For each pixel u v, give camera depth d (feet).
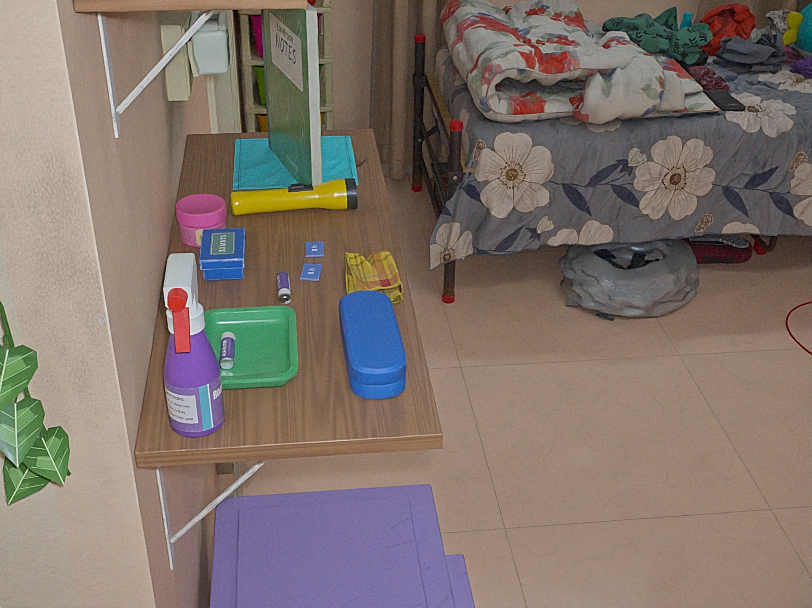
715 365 9.128
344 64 11.696
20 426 2.629
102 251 2.669
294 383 3.298
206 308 3.672
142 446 3.021
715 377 8.973
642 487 7.749
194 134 5.019
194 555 4.481
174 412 3.017
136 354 3.147
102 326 2.717
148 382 3.289
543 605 6.756
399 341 3.303
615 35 10.014
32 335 2.707
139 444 3.029
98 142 2.686
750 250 10.590
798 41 10.567
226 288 3.791
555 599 6.802
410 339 3.525
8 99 2.367
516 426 8.345
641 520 7.448
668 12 10.478
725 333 9.572
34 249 2.576
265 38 4.558
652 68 9.008
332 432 3.092
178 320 2.797
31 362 2.576
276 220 4.260
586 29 10.230
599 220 9.545
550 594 6.838
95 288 2.655
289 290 3.710
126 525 3.095
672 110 9.262
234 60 9.373
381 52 11.639
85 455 2.937
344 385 3.294
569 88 9.384
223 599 4.424
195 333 2.897
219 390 3.029
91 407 2.851
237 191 4.487
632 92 8.910
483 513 7.481
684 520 7.455
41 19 2.281
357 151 4.878
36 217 2.531
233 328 3.538
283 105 4.514
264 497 4.968
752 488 7.761
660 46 10.209
